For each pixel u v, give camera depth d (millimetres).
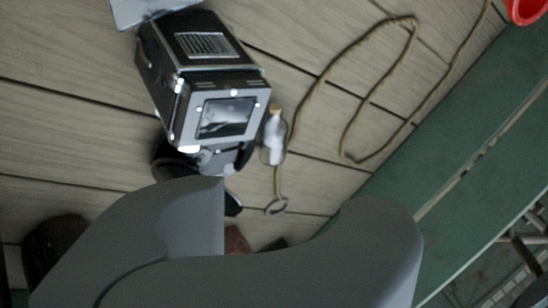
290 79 623
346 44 624
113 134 542
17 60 413
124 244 108
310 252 110
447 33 715
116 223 118
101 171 574
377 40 648
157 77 416
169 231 135
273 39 558
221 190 178
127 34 458
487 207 760
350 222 130
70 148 524
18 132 470
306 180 823
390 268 104
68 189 568
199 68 385
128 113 532
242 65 408
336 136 771
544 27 728
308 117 700
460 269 774
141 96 524
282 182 791
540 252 2964
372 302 92
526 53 747
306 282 98
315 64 624
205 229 158
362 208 147
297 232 952
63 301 85
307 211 906
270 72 596
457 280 3362
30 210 558
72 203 588
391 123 826
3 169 492
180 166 530
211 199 158
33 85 449
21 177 519
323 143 768
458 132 817
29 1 379
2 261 481
